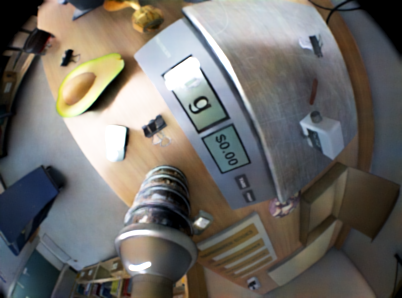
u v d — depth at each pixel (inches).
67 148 35.41
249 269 14.42
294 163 6.37
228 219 10.45
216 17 3.08
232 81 4.71
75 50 3.62
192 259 3.86
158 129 6.70
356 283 9.71
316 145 4.99
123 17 3.49
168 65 4.82
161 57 4.60
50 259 52.73
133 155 7.47
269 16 2.93
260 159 6.62
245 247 11.79
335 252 22.07
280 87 4.68
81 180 41.45
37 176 26.10
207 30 3.39
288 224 12.39
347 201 10.10
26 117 22.27
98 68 4.13
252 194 7.84
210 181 8.84
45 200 27.11
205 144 6.77
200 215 9.20
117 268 50.90
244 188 7.71
